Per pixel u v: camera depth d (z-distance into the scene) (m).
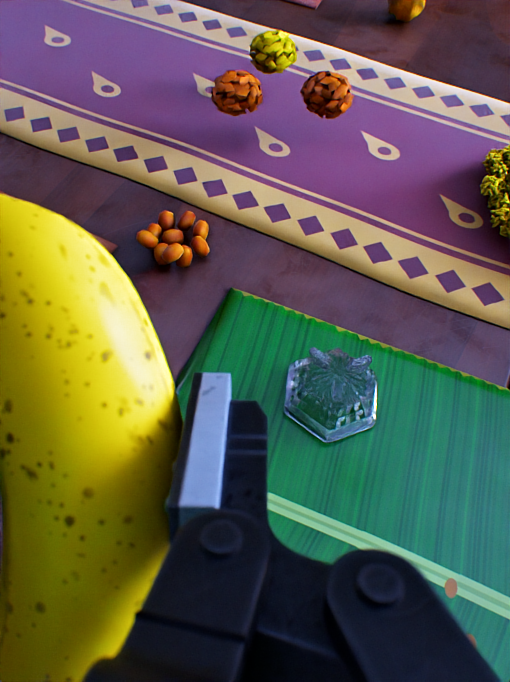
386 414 0.399
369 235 0.485
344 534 0.355
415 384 0.411
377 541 0.354
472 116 0.572
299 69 0.603
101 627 0.096
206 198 0.501
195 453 0.088
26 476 0.093
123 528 0.095
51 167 0.516
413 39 0.642
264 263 0.467
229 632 0.061
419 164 0.534
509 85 0.604
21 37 0.617
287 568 0.075
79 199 0.497
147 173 0.514
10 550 0.097
